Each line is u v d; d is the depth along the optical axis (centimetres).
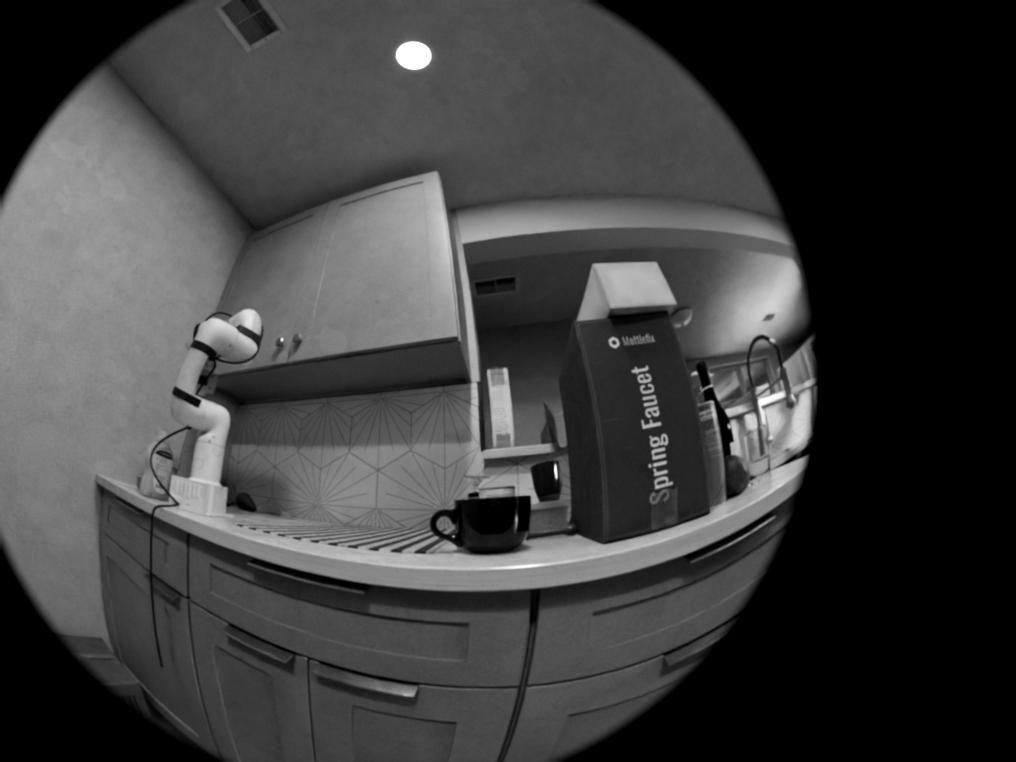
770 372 200.4
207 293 130.6
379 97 95.2
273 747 21.0
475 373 111.3
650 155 89.2
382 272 103.0
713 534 17.6
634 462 31.6
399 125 108.6
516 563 28.8
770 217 62.4
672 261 150.8
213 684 30.3
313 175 134.3
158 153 90.2
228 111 92.3
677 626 15.4
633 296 38.3
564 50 57.0
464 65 77.0
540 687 19.7
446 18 56.0
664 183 100.3
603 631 21.1
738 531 16.0
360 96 94.6
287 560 36.1
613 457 33.2
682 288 171.8
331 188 142.5
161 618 41.1
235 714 26.3
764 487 17.5
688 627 14.1
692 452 27.6
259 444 131.3
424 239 103.1
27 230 37.8
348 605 33.4
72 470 58.6
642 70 47.0
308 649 31.5
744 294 146.2
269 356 105.0
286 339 105.2
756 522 14.2
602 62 54.6
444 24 59.0
